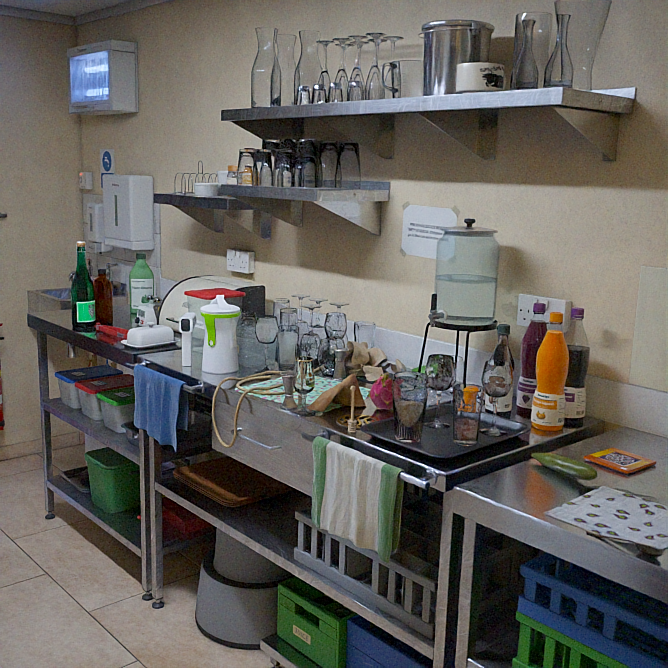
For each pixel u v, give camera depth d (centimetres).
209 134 325.5
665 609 156.9
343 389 206.6
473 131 219.0
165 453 280.3
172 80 341.6
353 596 200.0
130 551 320.7
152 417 245.9
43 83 396.0
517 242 220.0
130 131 373.7
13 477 392.7
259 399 215.0
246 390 218.3
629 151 193.1
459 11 225.8
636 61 189.3
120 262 394.8
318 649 228.9
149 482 277.0
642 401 197.0
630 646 144.2
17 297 405.5
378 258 261.0
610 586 165.1
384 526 172.9
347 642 223.0
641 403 197.3
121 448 285.8
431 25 204.0
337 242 275.0
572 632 149.1
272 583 258.9
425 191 242.7
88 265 412.3
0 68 381.7
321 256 282.1
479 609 192.7
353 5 256.5
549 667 154.7
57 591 289.0
